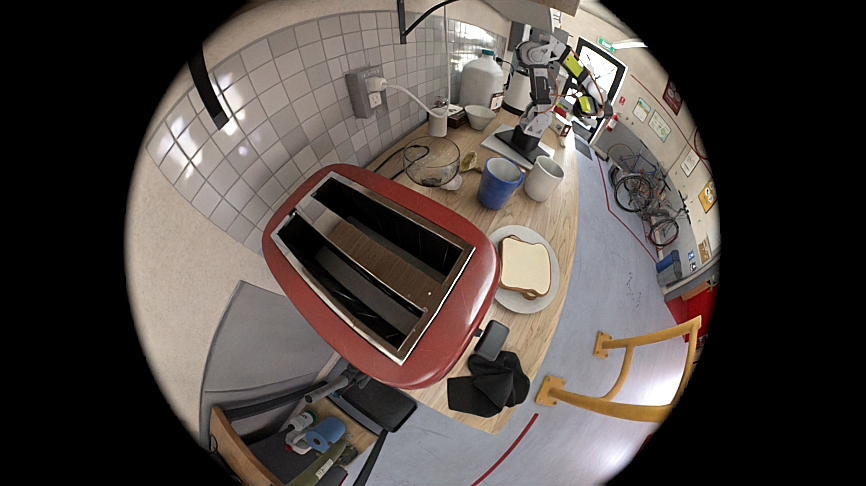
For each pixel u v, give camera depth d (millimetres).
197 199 121
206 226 155
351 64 231
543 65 223
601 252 1289
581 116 325
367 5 122
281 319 432
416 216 150
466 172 440
